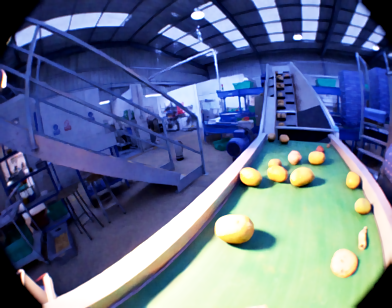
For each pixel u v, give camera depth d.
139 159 3.789
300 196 0.382
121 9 2.786
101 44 4.527
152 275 0.217
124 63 6.180
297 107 1.633
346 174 0.379
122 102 5.047
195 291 0.175
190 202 1.719
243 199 0.450
